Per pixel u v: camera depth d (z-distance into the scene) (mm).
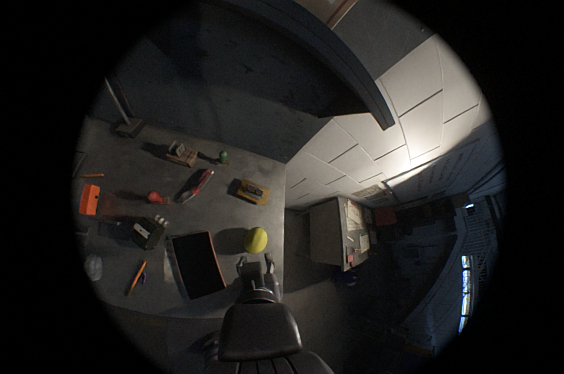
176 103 211
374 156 494
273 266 165
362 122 329
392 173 618
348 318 1448
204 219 304
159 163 253
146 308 105
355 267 1417
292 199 1182
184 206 278
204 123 309
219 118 303
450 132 213
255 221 398
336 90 225
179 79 151
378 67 141
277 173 526
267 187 473
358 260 904
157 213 221
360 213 1188
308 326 1056
